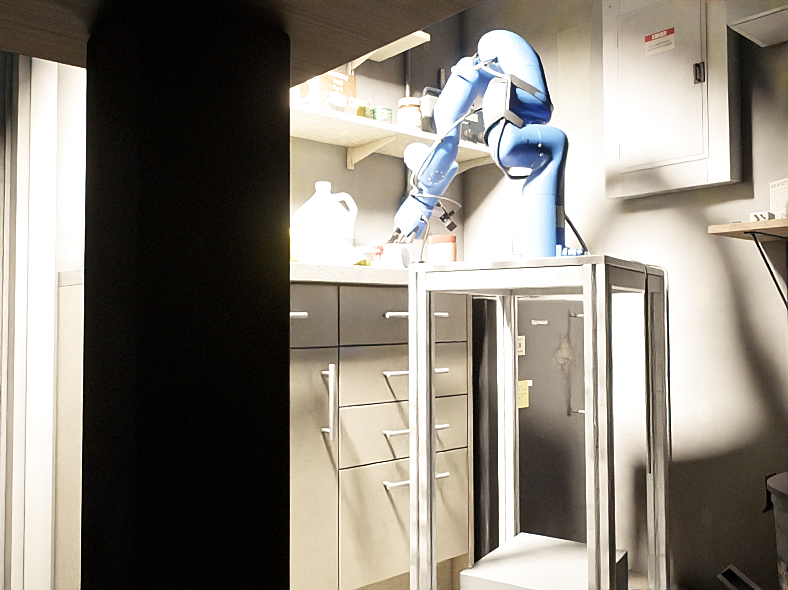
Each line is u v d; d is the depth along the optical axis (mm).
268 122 200
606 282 1255
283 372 201
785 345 1862
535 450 2067
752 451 1919
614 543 1258
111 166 191
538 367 2088
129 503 176
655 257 2142
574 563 1522
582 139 2345
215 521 186
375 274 1659
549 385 2121
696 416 2037
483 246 2665
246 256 194
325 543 1591
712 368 2005
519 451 2019
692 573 2037
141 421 174
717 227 1703
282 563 199
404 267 1787
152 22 178
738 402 1949
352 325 1660
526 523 2030
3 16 196
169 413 178
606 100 2169
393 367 1740
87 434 201
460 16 2766
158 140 178
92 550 196
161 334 177
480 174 2683
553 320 2143
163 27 180
